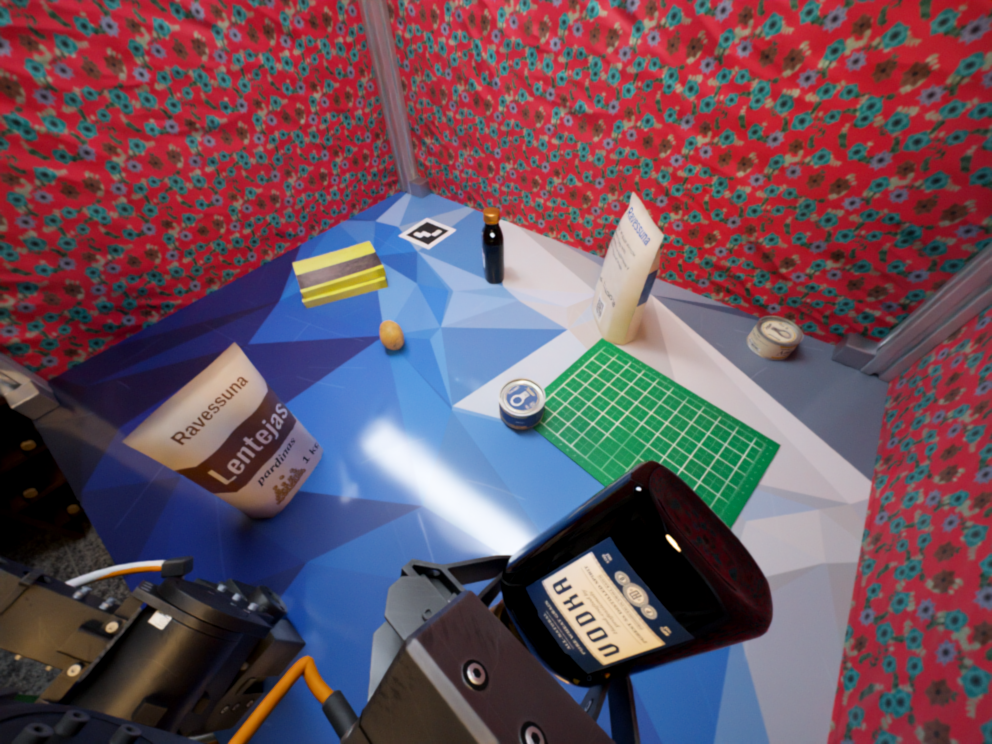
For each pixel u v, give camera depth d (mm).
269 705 145
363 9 740
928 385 490
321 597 424
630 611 138
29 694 933
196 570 445
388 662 157
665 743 344
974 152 421
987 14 365
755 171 553
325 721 359
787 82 476
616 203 714
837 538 448
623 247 568
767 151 530
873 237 519
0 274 542
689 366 618
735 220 609
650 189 660
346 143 849
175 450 354
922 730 274
